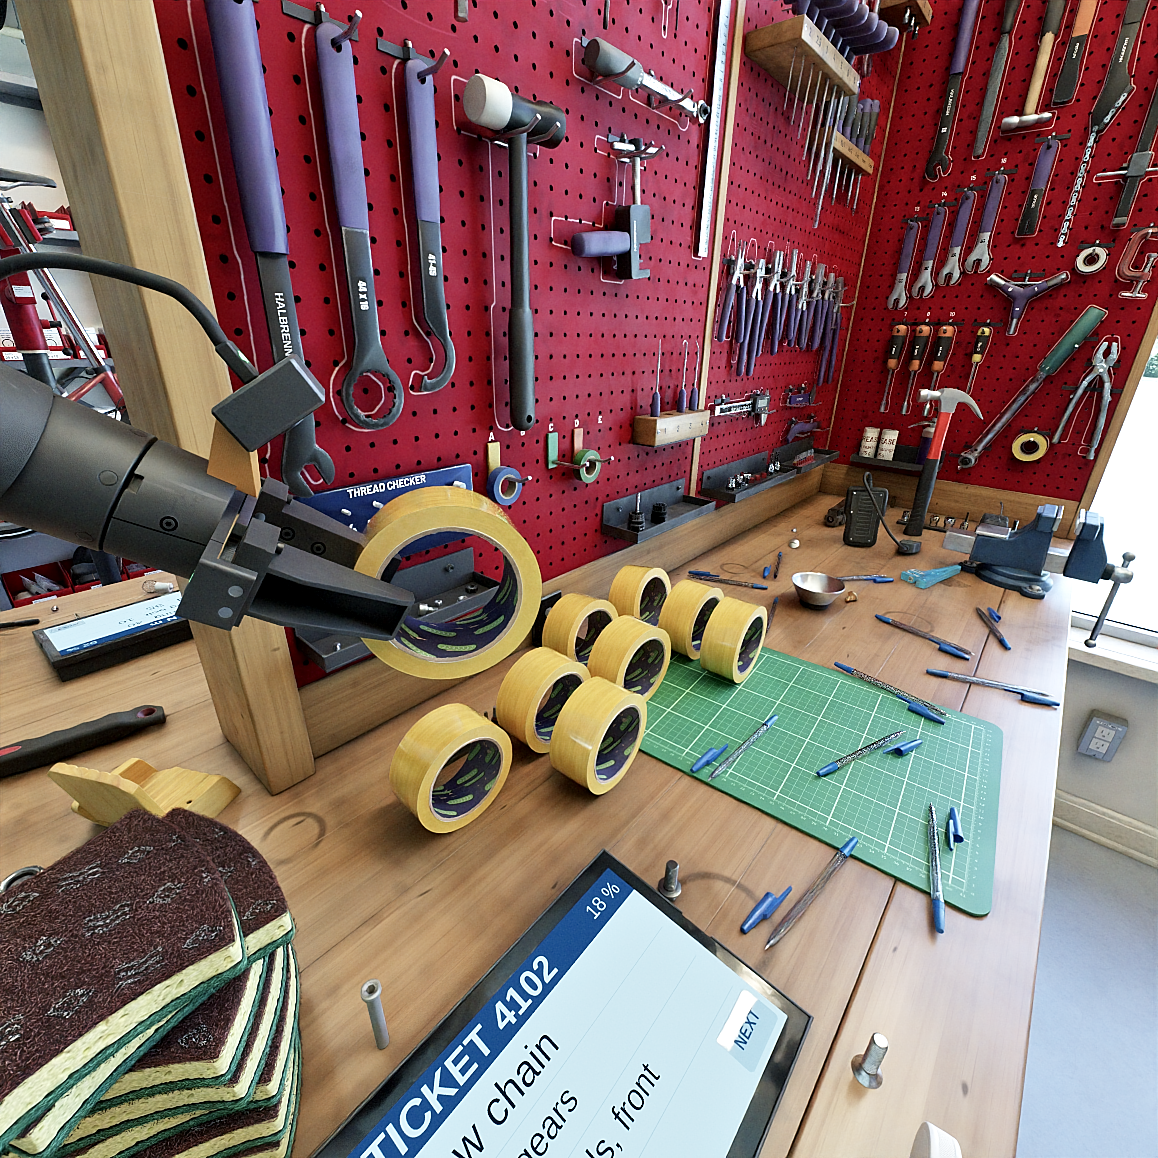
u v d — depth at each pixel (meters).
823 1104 0.325
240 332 0.433
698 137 0.779
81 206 0.393
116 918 0.246
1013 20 1.081
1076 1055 1.065
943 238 1.275
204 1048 0.242
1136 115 1.028
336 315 0.480
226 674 0.513
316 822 0.510
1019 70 1.113
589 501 0.823
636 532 0.859
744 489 1.097
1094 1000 1.157
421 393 0.564
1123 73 1.014
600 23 0.600
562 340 0.691
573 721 0.514
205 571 0.207
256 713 0.499
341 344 0.490
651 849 0.490
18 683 0.697
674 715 0.658
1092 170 1.088
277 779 0.534
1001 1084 0.334
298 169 0.427
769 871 0.471
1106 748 1.440
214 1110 0.275
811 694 0.701
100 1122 0.246
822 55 0.805
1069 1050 1.073
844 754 0.600
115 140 0.330
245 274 0.421
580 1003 0.353
